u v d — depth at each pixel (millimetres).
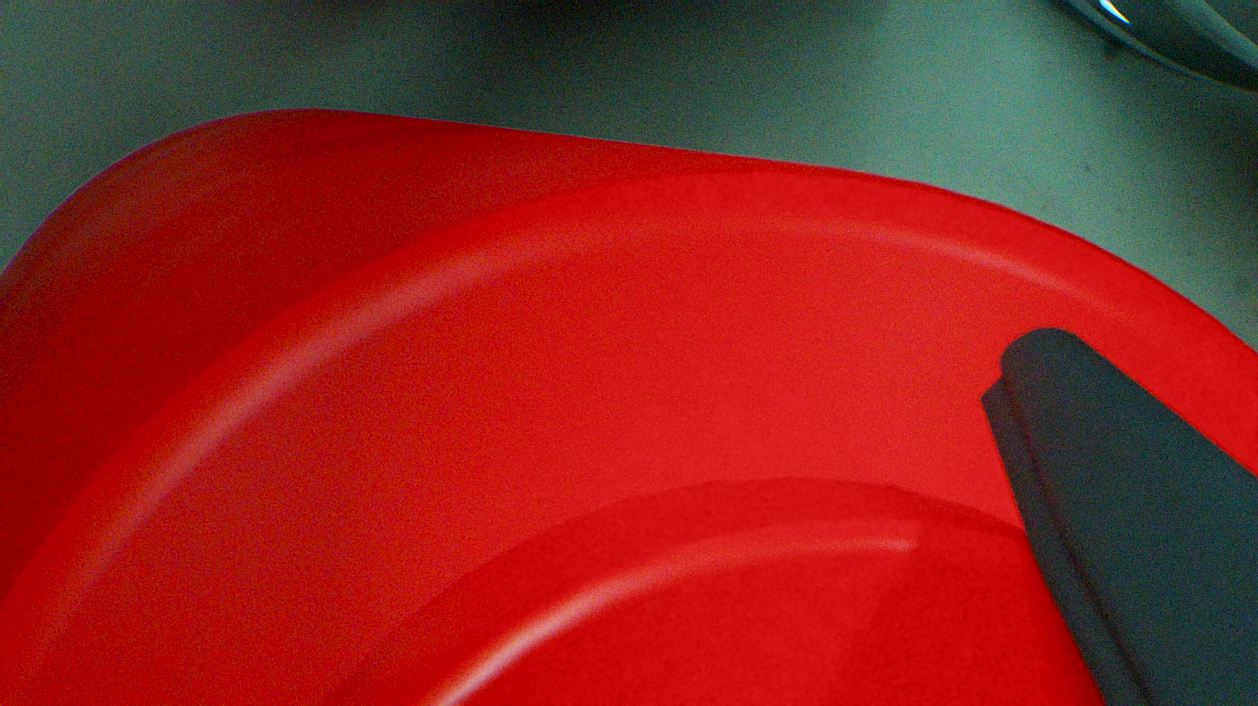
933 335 103
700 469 101
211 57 244
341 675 98
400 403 98
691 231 100
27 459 116
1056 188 269
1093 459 86
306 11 246
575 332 99
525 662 89
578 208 100
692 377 101
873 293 102
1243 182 274
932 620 93
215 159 183
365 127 175
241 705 97
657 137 257
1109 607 79
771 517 92
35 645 95
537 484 99
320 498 97
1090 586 81
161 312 118
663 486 100
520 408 99
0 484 121
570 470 99
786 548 92
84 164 242
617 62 255
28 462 115
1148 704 75
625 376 100
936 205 104
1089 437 87
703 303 101
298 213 124
